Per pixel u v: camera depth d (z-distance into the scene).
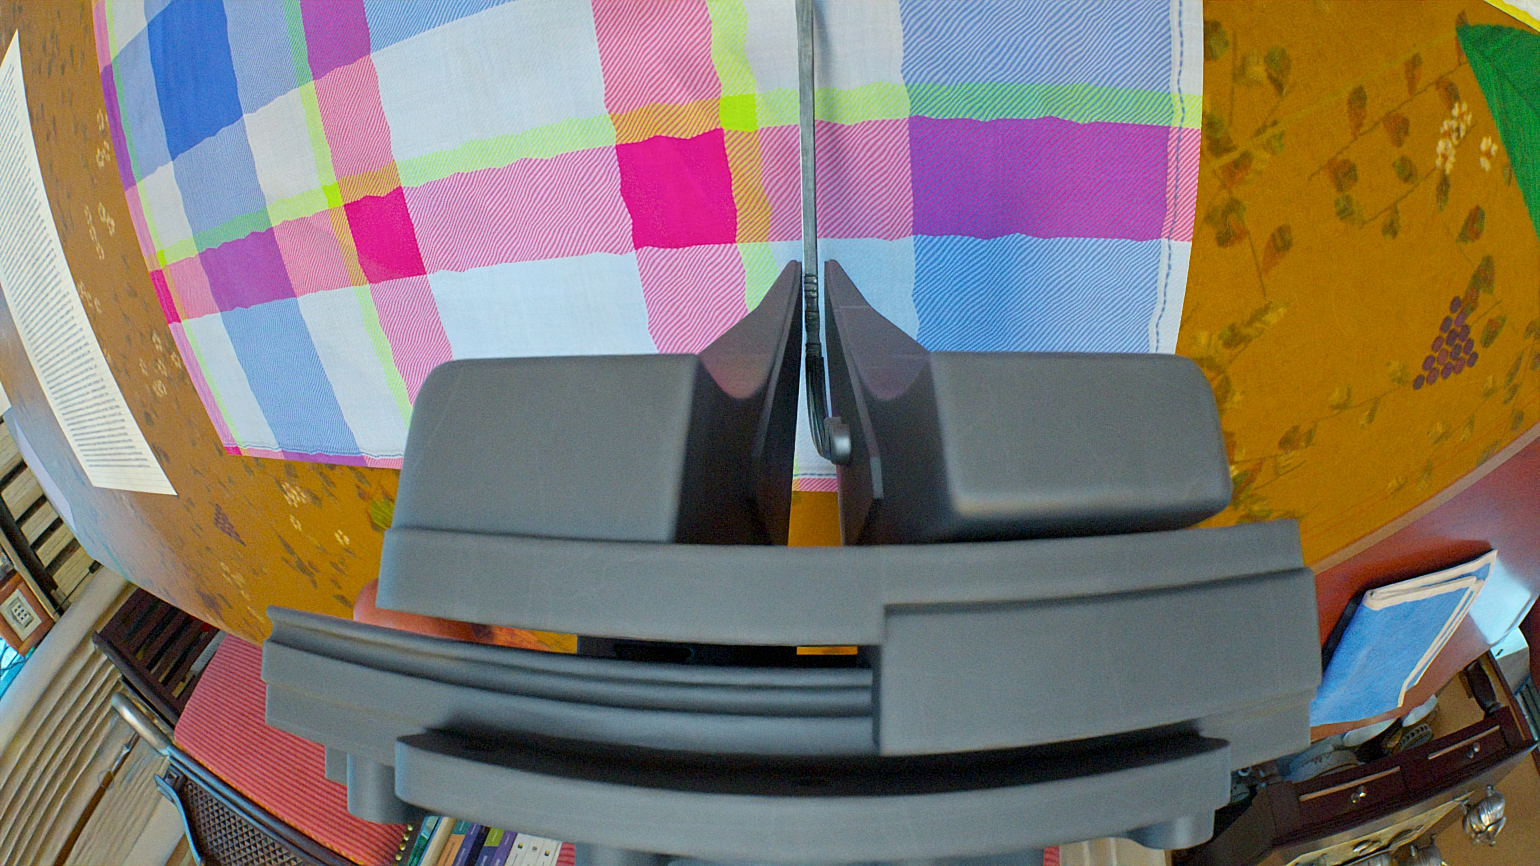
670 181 0.184
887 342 0.094
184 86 0.182
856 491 0.085
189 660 1.065
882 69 0.157
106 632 0.882
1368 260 0.150
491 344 0.226
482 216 0.199
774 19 0.154
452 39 0.167
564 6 0.159
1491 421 0.162
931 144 0.166
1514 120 0.103
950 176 0.170
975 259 0.181
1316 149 0.139
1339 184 0.142
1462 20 0.095
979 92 0.156
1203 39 0.133
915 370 0.082
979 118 0.159
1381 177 0.135
